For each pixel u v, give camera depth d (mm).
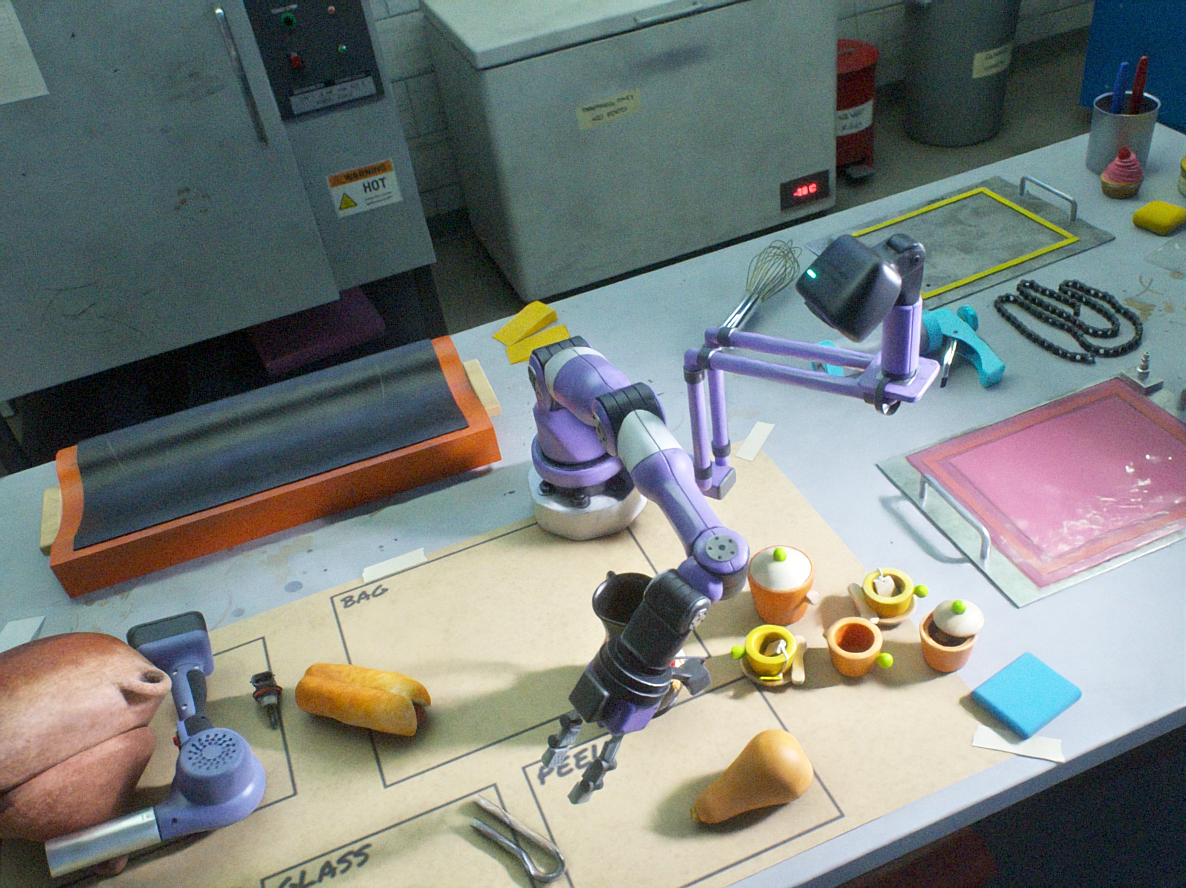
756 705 1143
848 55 3706
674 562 1318
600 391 1110
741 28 3176
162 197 2536
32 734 994
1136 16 3577
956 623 1123
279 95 2560
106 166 2453
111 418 3077
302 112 2601
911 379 1009
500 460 1511
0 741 986
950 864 1596
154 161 2484
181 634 1198
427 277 3004
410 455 1455
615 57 3084
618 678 929
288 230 2692
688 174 3388
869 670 1150
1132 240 1738
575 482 1322
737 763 1038
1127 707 1087
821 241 1849
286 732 1194
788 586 1172
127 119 2413
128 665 1089
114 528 1404
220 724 1214
